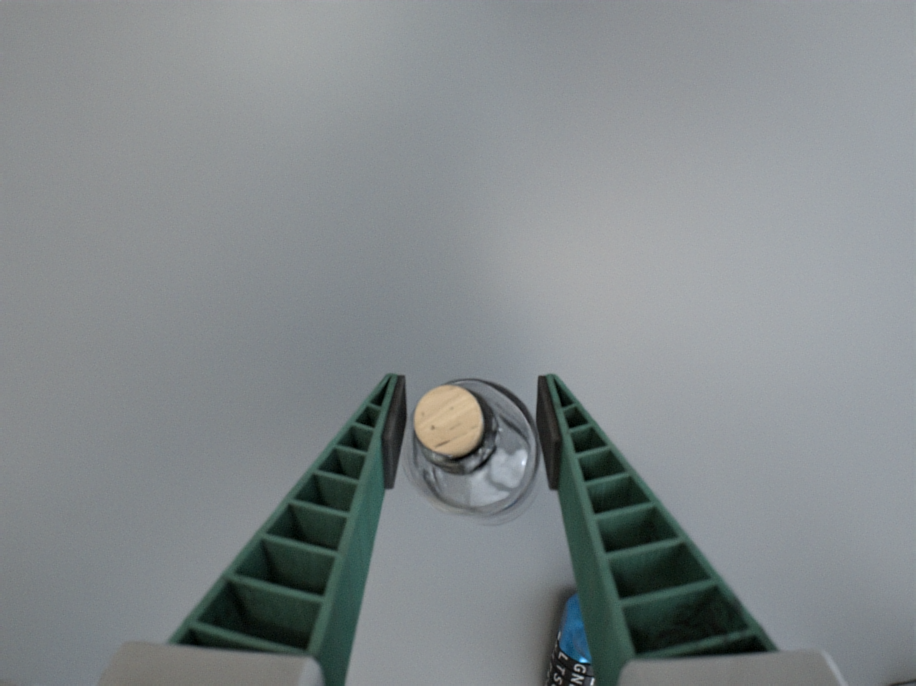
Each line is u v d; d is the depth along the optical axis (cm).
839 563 25.8
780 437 25.2
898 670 26.4
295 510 10.1
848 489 25.3
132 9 25.0
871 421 24.7
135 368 27.6
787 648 26.7
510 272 25.3
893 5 22.0
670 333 25.0
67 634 30.5
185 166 25.9
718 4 22.8
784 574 26.1
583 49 23.6
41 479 29.1
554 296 25.2
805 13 22.5
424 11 24.0
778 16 22.6
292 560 9.2
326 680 7.4
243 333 26.8
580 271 25.0
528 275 25.2
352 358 26.5
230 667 6.5
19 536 29.8
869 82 22.6
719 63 23.2
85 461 28.6
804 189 23.6
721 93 23.4
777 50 22.9
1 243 27.3
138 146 25.9
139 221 26.4
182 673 6.4
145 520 28.8
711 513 26.0
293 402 27.0
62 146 26.3
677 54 23.3
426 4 23.9
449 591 27.8
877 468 25.0
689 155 23.9
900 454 24.8
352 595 9.2
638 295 24.9
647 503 9.9
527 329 25.6
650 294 24.9
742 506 25.8
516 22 23.7
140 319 27.2
